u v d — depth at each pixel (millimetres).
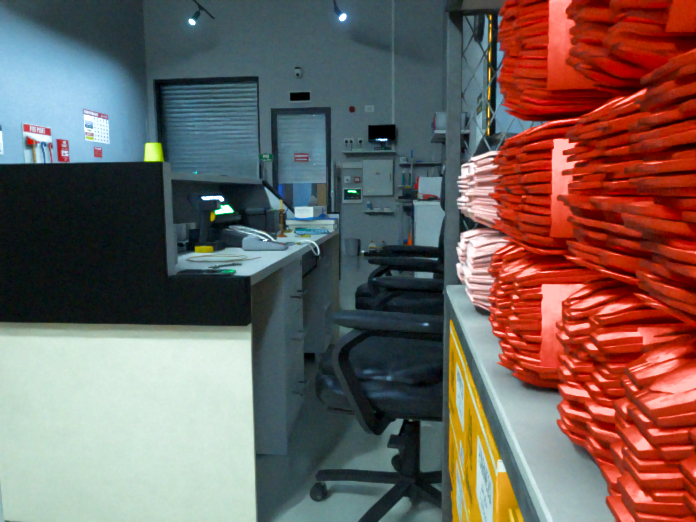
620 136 288
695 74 175
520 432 387
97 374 1638
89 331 1625
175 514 1664
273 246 2211
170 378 1616
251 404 1598
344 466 2057
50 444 1681
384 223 8932
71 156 7039
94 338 1626
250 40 8824
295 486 1920
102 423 1655
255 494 1630
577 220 315
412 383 1481
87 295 1559
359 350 1655
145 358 1617
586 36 302
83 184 1523
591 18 299
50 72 6618
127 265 1537
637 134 211
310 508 1786
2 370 1669
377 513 1562
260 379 2126
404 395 1446
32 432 1683
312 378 3035
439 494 1642
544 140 432
